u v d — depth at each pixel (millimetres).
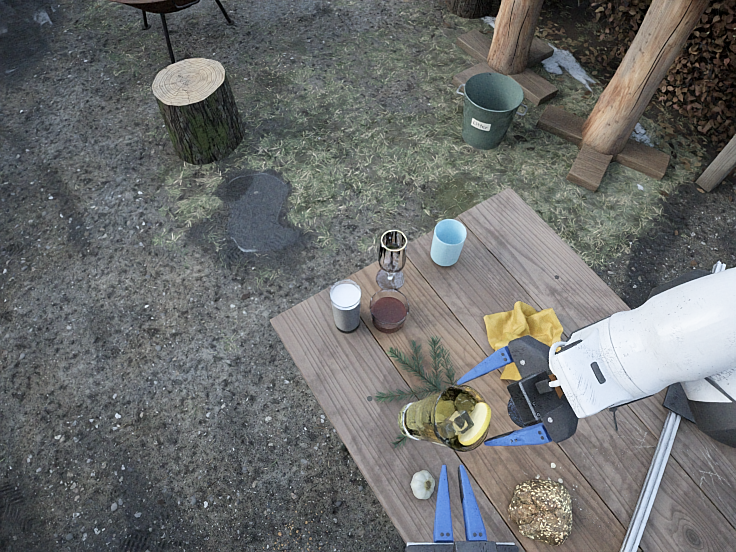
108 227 2102
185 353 1812
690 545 834
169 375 1767
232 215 2141
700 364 411
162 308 1905
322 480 1593
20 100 2530
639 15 2396
